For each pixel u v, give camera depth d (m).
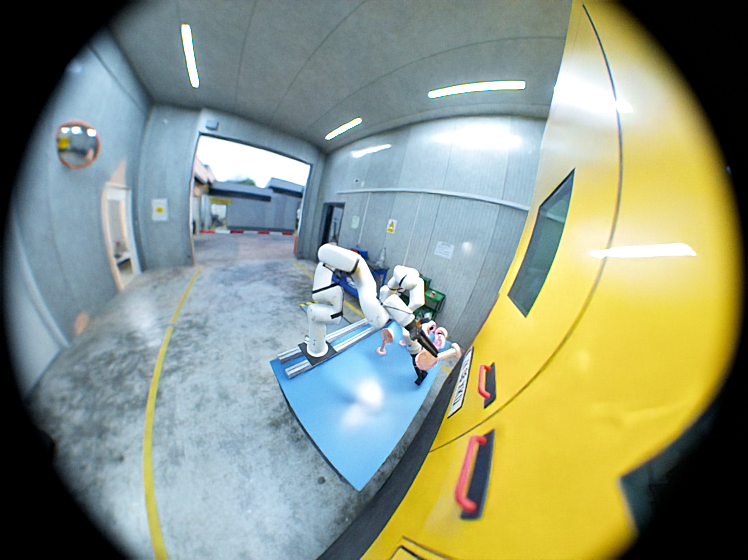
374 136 2.769
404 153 2.389
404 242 2.726
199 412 0.475
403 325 0.551
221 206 10.170
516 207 1.392
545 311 0.225
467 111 1.356
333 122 2.424
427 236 2.412
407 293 2.816
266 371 1.117
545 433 0.070
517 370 0.233
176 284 1.547
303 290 2.971
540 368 0.161
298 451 0.590
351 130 2.722
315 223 4.872
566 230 0.198
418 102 1.519
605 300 0.069
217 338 1.171
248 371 1.028
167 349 0.676
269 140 2.558
